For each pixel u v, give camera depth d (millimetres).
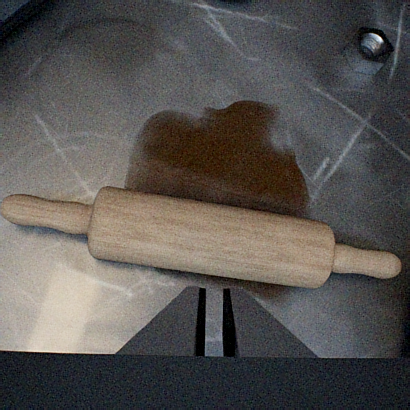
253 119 324
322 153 328
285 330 110
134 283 280
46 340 263
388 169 334
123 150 302
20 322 263
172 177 302
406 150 342
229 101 325
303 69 344
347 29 362
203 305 130
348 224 317
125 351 96
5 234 274
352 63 349
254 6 352
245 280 292
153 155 304
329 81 345
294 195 314
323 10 363
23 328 262
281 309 292
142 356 51
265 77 336
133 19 329
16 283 268
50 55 310
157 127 309
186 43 332
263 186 311
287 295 295
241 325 113
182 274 287
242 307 127
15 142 290
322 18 361
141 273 283
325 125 334
